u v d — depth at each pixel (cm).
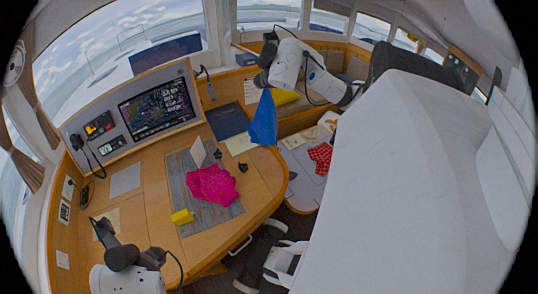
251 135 77.9
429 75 10.8
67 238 24.6
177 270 39.4
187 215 48.0
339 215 5.7
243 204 58.3
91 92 106.8
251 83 97.4
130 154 71.3
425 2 52.0
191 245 46.3
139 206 53.0
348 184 6.4
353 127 8.9
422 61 11.1
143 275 12.7
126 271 11.8
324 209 6.7
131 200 54.1
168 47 95.3
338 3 147.8
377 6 134.4
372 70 18.3
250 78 94.2
